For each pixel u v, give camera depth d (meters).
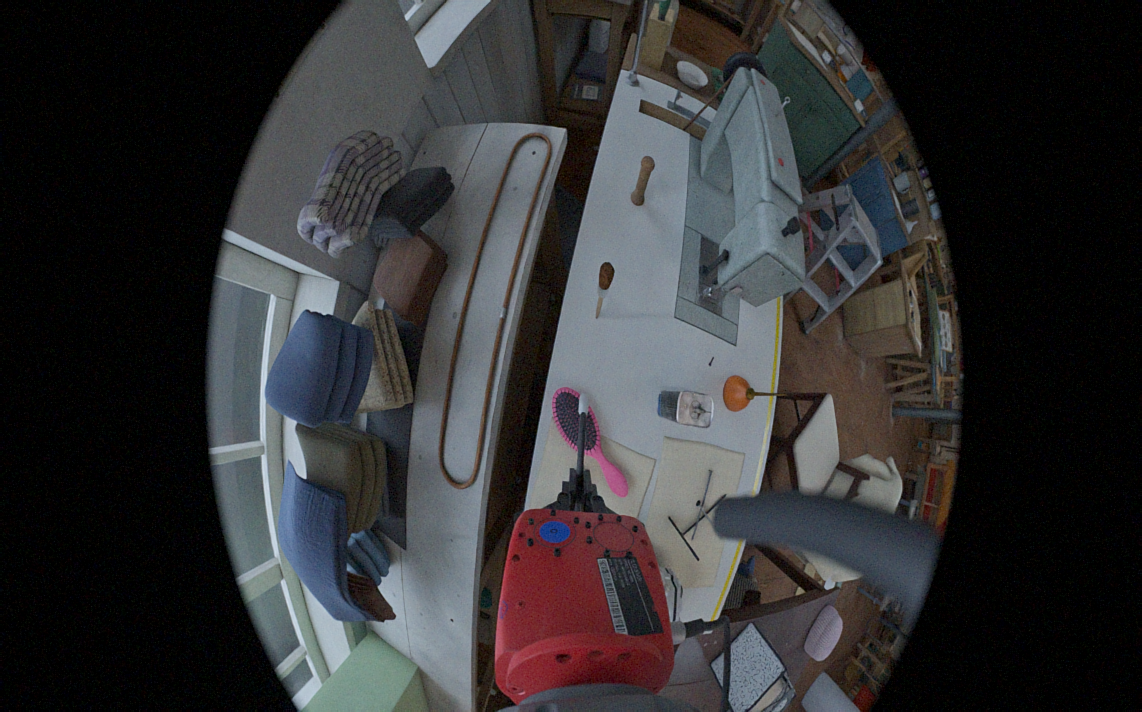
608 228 0.468
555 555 0.115
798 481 0.817
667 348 0.467
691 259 0.471
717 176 0.458
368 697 0.192
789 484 1.264
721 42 1.343
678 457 0.463
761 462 0.468
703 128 0.485
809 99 0.669
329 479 0.211
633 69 0.437
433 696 0.358
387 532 0.365
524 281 0.400
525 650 0.065
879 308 0.858
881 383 1.321
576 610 0.085
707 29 1.345
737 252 0.290
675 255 0.471
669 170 0.475
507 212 0.384
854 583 1.279
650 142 0.475
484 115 0.601
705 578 0.460
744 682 0.368
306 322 0.148
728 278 0.324
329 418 0.182
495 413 0.385
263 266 0.156
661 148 0.476
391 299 0.316
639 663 0.064
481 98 0.541
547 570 0.106
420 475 0.373
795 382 1.276
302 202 0.152
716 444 0.466
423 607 0.366
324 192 0.126
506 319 0.381
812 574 1.236
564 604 0.088
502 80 0.595
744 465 0.467
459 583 0.371
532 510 0.156
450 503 0.373
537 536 0.130
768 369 0.472
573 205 1.232
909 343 0.630
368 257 0.361
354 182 0.167
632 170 0.472
